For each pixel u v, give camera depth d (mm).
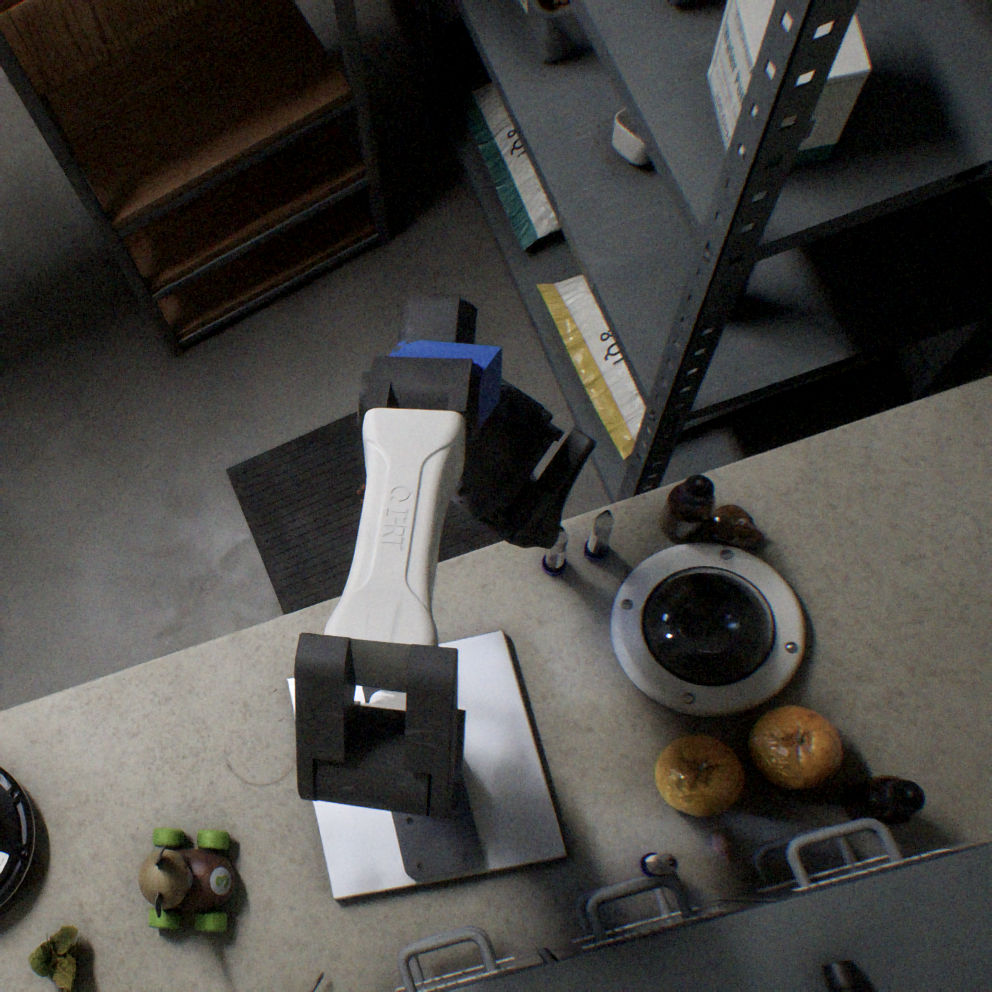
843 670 999
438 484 719
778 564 1037
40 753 1181
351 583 688
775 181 955
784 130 887
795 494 1049
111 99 1915
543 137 1587
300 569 2088
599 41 1175
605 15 1169
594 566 1081
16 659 2201
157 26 1523
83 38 1489
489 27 1658
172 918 1073
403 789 677
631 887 859
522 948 1008
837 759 943
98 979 1102
